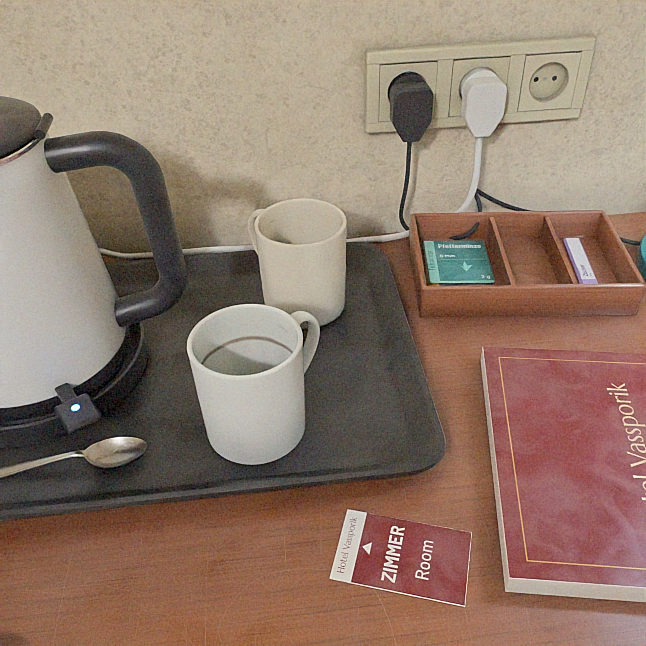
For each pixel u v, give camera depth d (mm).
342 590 438
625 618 419
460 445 526
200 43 640
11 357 496
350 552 458
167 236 520
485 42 663
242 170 724
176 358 605
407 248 737
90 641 417
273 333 519
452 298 630
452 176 756
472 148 738
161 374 590
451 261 694
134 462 517
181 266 542
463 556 453
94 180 713
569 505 463
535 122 727
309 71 667
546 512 460
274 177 733
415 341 620
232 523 478
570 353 579
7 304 476
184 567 453
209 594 438
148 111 674
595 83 707
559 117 713
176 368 595
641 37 682
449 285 669
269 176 732
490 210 789
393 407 553
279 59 657
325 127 704
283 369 460
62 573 452
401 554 455
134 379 574
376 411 550
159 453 523
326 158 726
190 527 477
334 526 474
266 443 495
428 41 662
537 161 756
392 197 764
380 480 503
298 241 654
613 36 679
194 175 722
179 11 620
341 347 611
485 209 787
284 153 717
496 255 689
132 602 435
